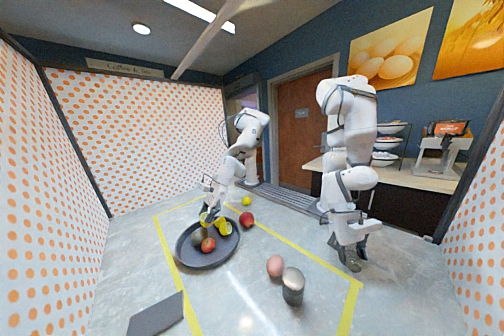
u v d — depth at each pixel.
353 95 0.387
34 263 0.272
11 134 0.328
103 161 0.768
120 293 0.421
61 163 0.512
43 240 0.313
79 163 0.679
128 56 1.791
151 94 0.867
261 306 0.367
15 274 0.231
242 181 1.158
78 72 0.647
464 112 0.919
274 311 0.354
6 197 0.264
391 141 0.951
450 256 0.408
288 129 2.181
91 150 0.727
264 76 2.062
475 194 0.372
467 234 0.363
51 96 0.598
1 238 0.230
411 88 1.066
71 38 1.366
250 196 0.988
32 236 0.289
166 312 0.359
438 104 0.991
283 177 2.533
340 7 1.234
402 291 0.367
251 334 0.316
